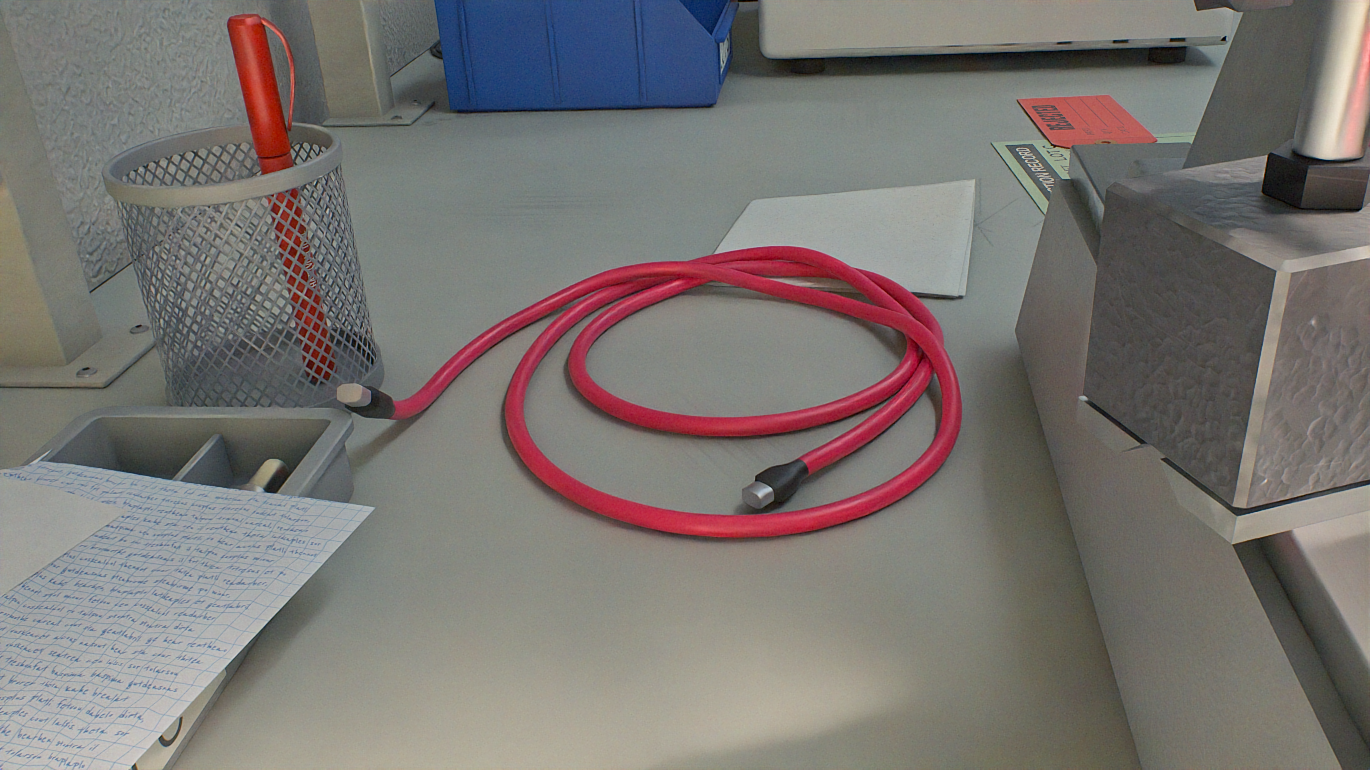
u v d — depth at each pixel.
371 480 0.418
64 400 0.486
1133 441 0.246
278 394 0.474
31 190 0.486
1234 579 0.239
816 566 0.360
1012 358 0.474
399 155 0.772
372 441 0.442
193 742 0.309
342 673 0.329
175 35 0.725
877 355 0.482
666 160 0.732
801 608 0.343
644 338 0.509
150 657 0.292
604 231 0.627
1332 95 0.212
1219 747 0.235
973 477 0.399
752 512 0.387
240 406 0.441
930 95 0.833
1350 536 0.223
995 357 0.475
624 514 0.381
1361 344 0.210
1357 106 0.212
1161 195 0.230
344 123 0.840
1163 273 0.227
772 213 0.621
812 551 0.367
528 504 0.399
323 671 0.330
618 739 0.301
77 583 0.321
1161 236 0.226
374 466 0.426
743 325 0.515
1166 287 0.227
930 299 0.528
